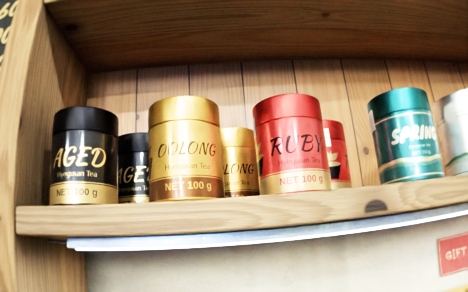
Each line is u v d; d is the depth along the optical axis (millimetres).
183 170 368
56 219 338
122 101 606
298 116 401
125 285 534
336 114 617
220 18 506
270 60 639
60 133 381
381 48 612
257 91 621
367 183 585
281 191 383
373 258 562
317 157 394
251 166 498
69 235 335
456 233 578
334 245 567
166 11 477
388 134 410
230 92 619
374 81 639
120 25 494
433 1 469
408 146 391
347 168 498
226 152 492
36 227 334
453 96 428
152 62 609
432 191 363
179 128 380
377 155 431
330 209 354
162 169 372
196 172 370
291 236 371
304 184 379
